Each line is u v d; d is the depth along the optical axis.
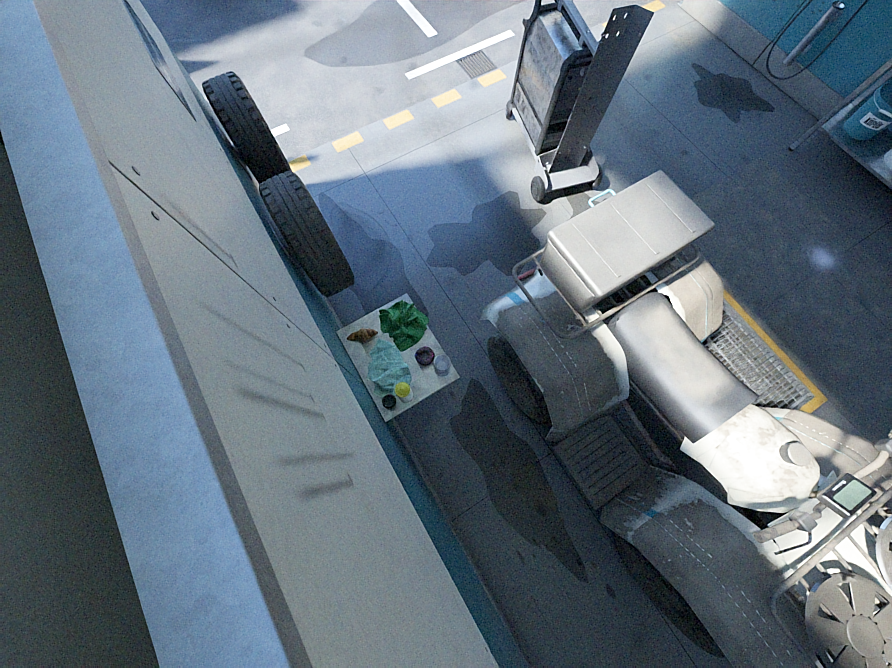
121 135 0.463
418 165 2.903
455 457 2.200
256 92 3.136
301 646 0.239
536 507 2.116
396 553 0.614
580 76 2.262
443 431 2.248
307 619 0.273
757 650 1.295
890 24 2.540
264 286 0.788
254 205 1.475
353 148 2.951
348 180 2.849
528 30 2.428
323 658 0.265
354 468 0.661
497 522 2.089
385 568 0.514
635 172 2.904
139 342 0.284
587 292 1.398
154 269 0.348
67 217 0.320
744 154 2.975
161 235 0.409
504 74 3.237
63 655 0.324
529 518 2.097
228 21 3.420
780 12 2.979
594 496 1.888
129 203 0.376
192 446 0.260
